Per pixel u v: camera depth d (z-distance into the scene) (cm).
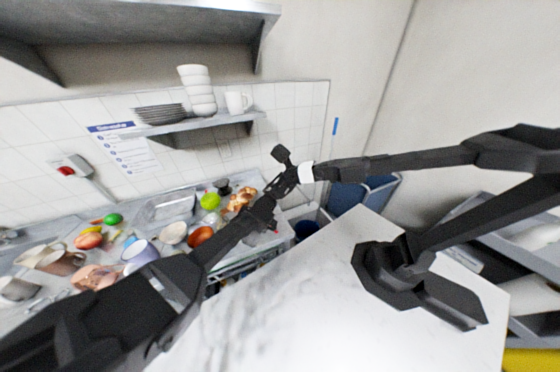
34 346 7.7
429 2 72.2
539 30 48.2
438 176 90.8
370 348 27.0
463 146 17.9
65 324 8.5
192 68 43.2
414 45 83.6
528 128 14.8
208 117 55.8
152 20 37.6
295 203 146.6
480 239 51.9
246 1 37.3
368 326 29.9
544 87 50.4
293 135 98.9
